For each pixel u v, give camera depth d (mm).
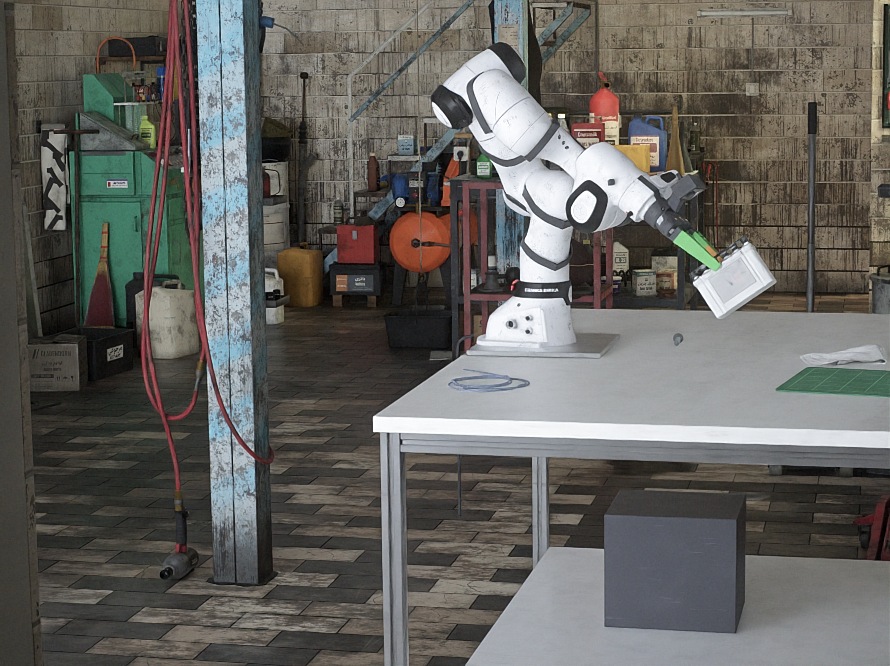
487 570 5755
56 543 6142
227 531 5626
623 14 12363
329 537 6179
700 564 4305
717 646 4218
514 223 9398
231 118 5449
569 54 12475
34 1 10569
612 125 9801
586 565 4910
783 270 12367
